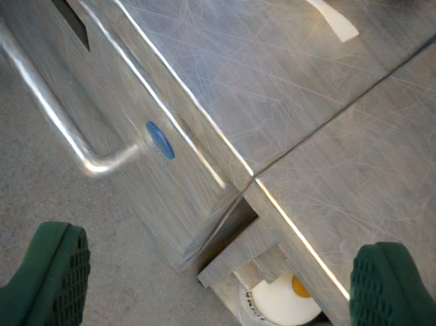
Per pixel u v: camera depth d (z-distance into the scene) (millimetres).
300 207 321
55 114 555
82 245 137
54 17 536
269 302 877
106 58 443
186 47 339
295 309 868
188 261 913
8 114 1221
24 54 571
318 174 328
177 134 397
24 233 1158
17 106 1228
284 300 864
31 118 1225
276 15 352
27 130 1217
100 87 537
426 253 322
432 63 357
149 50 342
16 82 1243
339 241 318
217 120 329
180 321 1147
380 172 332
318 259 315
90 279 1149
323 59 348
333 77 345
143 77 399
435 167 337
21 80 566
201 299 1164
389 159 335
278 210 321
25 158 1200
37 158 1203
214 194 411
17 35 906
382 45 356
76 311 132
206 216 483
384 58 353
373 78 348
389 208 327
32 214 1170
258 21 350
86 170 548
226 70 338
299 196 323
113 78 464
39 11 582
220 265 834
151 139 481
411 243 323
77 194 1193
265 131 331
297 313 872
